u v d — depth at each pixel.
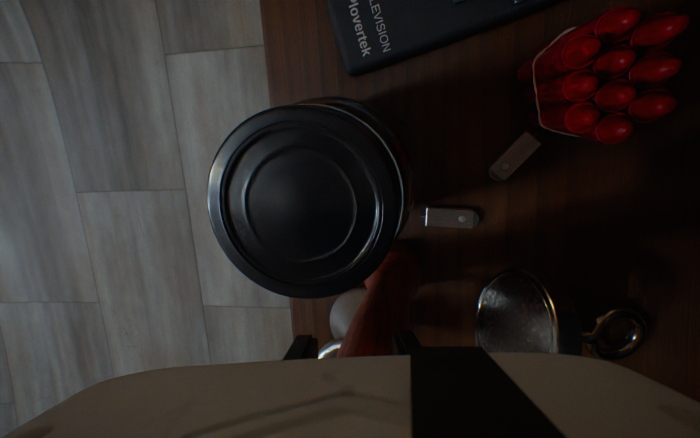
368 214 0.148
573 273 0.280
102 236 1.091
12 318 1.211
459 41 0.261
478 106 0.268
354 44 0.256
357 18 0.253
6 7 0.989
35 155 1.072
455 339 0.308
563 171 0.267
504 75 0.261
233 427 0.050
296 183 0.151
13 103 1.047
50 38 0.987
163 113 0.975
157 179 1.019
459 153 0.277
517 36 0.254
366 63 0.258
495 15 0.238
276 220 0.156
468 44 0.261
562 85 0.178
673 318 0.275
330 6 0.255
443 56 0.265
